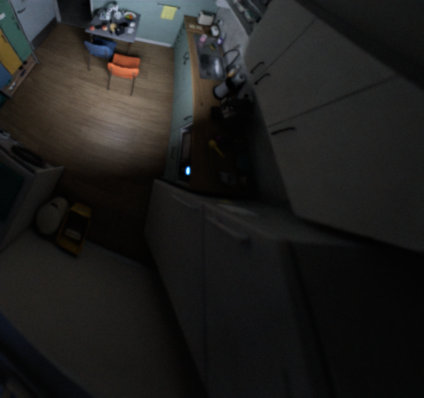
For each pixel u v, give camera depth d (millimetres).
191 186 579
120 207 859
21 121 1657
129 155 1367
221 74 1440
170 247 341
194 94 1224
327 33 284
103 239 611
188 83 1486
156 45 2978
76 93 2136
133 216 777
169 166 1036
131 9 2696
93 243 579
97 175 1164
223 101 937
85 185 1059
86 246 536
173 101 1807
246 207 297
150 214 715
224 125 867
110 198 942
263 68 645
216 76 1517
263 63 653
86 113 1867
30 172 703
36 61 2530
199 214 346
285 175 254
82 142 1513
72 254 433
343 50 217
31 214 585
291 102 376
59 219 609
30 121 1681
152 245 454
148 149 1412
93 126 1707
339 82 209
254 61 753
